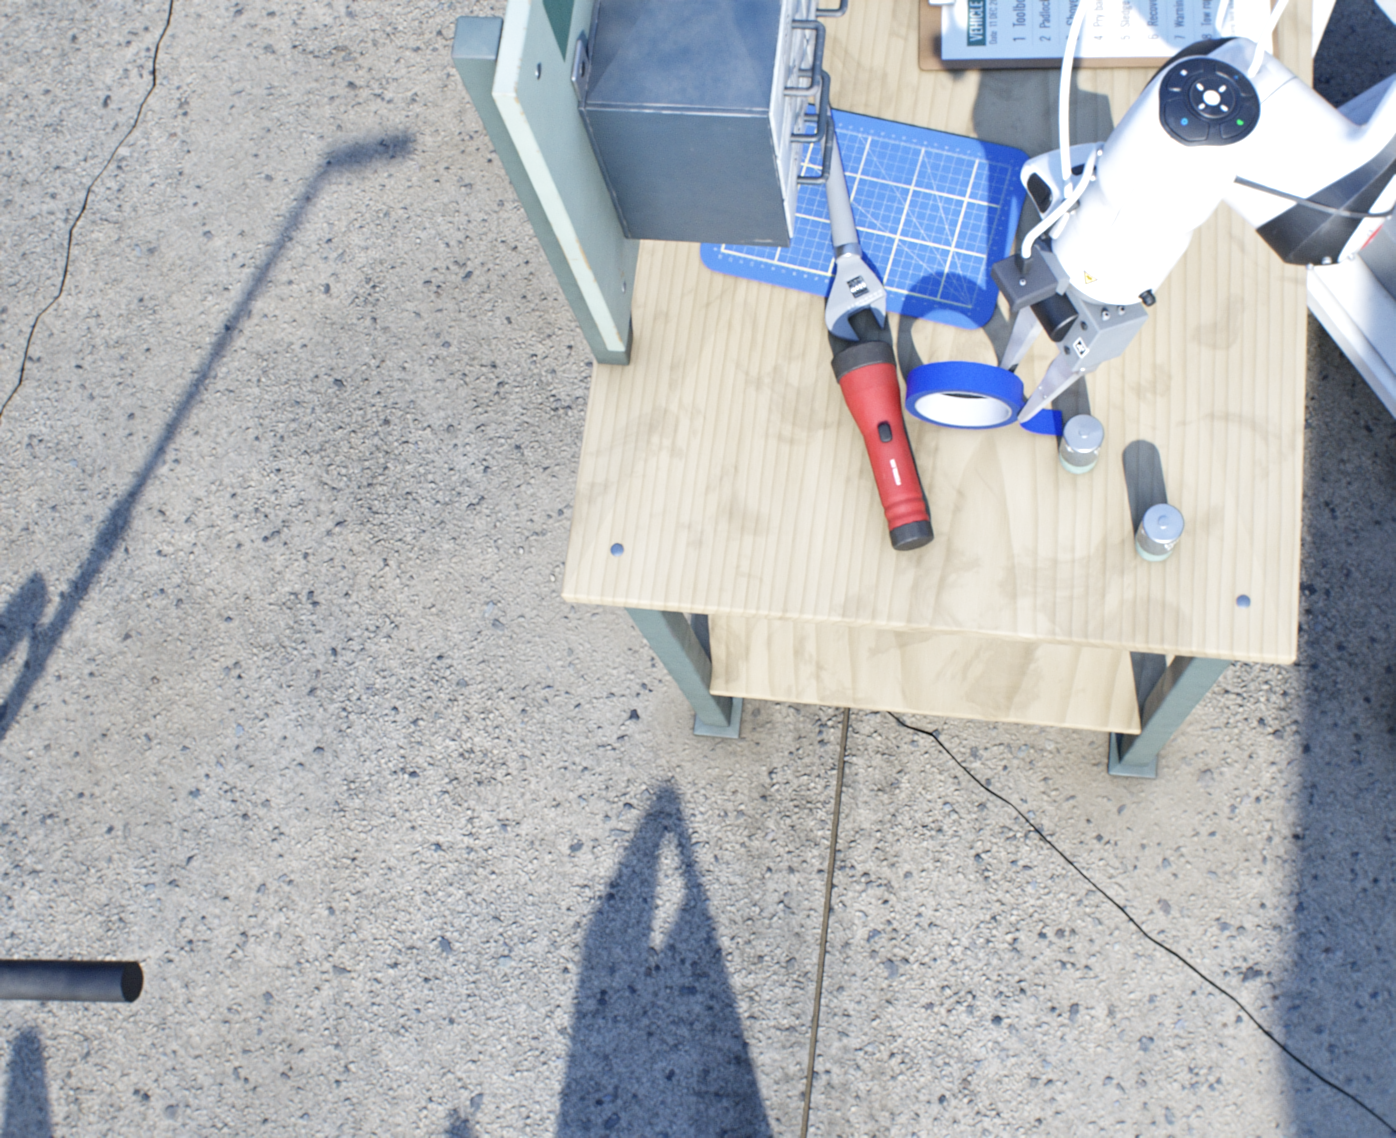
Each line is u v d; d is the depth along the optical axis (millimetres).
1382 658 2212
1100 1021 2141
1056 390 1400
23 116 2686
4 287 2610
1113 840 2196
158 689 2410
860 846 2234
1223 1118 2093
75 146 2659
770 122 1234
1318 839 2164
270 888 2316
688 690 2062
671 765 2292
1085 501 1496
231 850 2337
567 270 1389
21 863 2369
